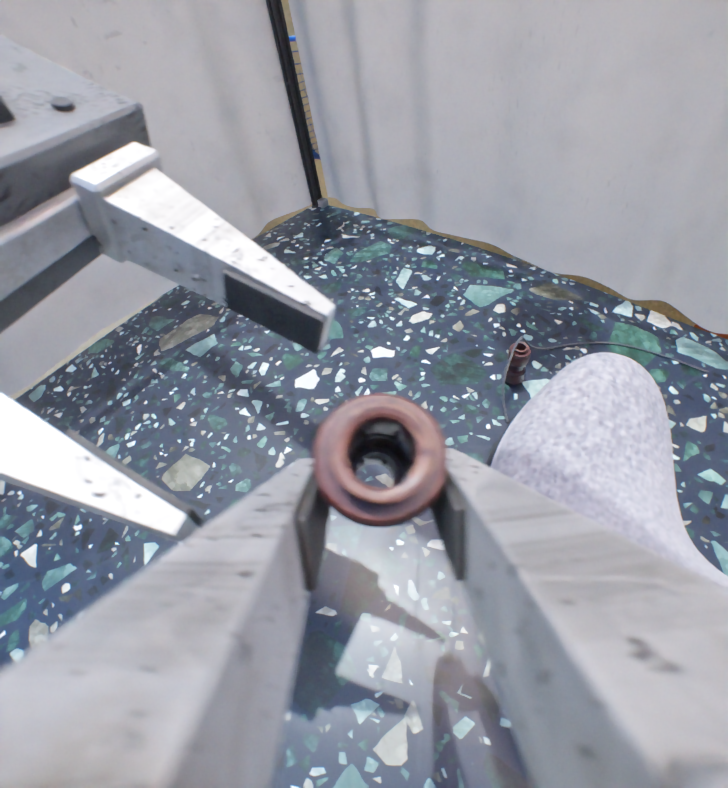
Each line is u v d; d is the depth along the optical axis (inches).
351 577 13.81
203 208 4.31
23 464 2.61
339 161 30.57
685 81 14.12
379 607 13.00
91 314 25.42
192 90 22.64
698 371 17.44
